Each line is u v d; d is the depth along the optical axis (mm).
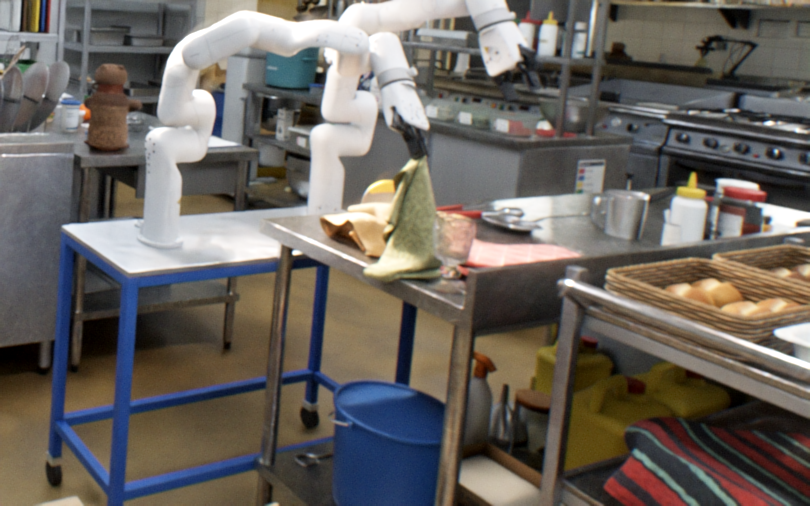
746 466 1360
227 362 3192
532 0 7137
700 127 4802
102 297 3172
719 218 2021
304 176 5007
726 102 5290
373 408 1963
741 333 1259
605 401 2008
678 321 1216
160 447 2564
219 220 2427
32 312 2918
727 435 1460
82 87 6121
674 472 1332
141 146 3166
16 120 3034
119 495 1994
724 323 1270
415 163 1741
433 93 4735
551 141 3607
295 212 2569
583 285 1350
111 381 2983
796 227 2323
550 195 3645
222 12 9961
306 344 3401
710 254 1816
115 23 6849
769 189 4513
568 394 1456
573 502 1464
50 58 6647
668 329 1229
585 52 7484
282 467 2113
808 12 7464
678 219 1953
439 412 1961
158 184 2135
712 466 1353
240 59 5678
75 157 2950
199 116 2123
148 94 6385
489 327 1546
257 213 2531
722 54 8090
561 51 3808
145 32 6974
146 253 2078
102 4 6781
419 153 1743
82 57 6124
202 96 2138
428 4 1937
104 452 2519
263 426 2124
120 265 1976
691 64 8343
